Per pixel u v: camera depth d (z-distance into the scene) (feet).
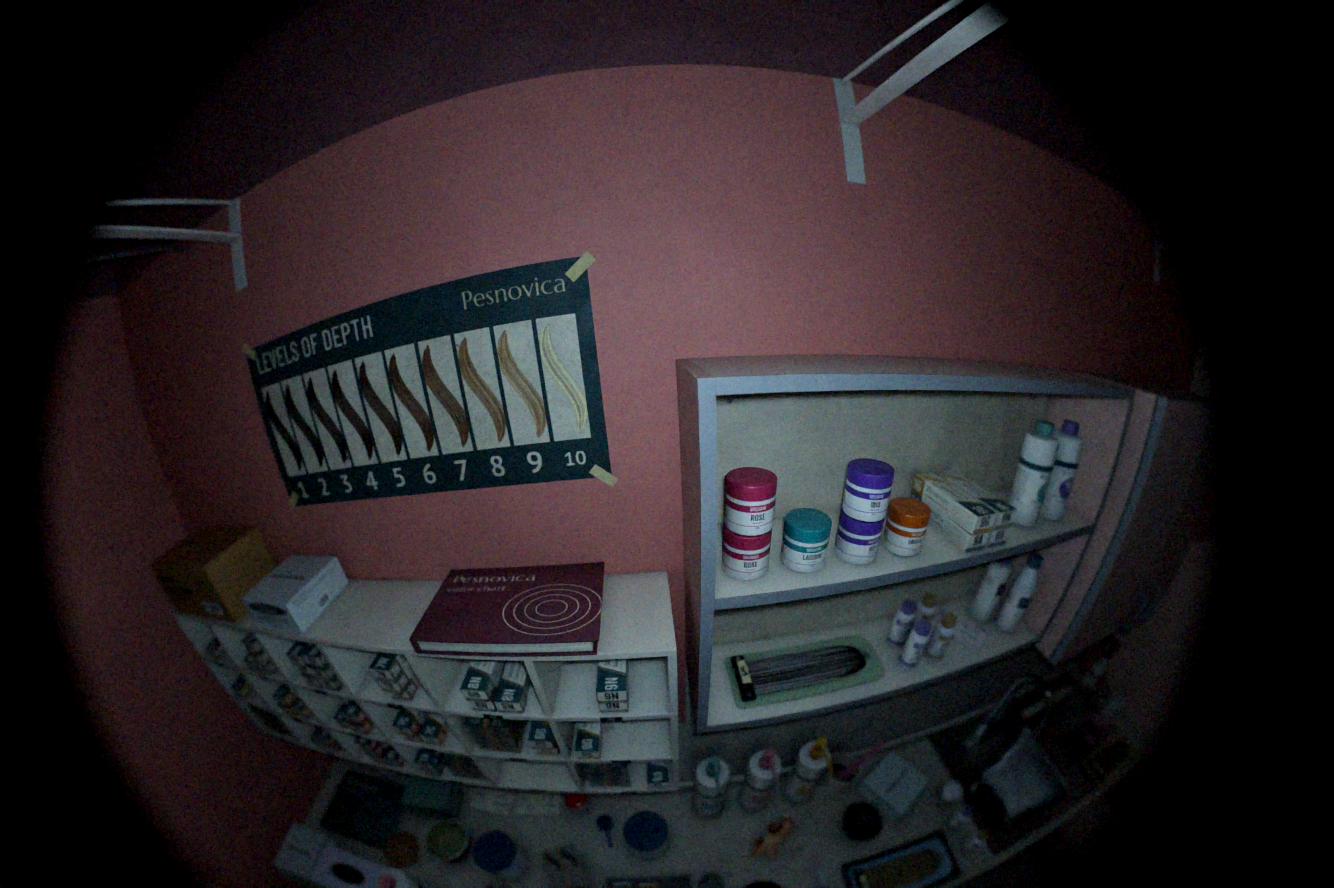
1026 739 2.431
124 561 1.390
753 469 1.437
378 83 1.025
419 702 1.778
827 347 1.573
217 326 1.433
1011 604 1.747
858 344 1.561
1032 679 2.177
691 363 1.418
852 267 1.421
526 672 1.891
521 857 2.285
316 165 1.163
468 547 1.990
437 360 1.589
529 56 1.044
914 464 1.774
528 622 1.592
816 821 2.456
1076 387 1.011
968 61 0.869
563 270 1.451
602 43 1.027
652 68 1.085
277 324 1.471
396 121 1.126
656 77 1.104
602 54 1.053
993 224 1.251
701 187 1.314
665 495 1.864
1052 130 0.927
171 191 1.027
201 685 1.844
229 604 1.590
